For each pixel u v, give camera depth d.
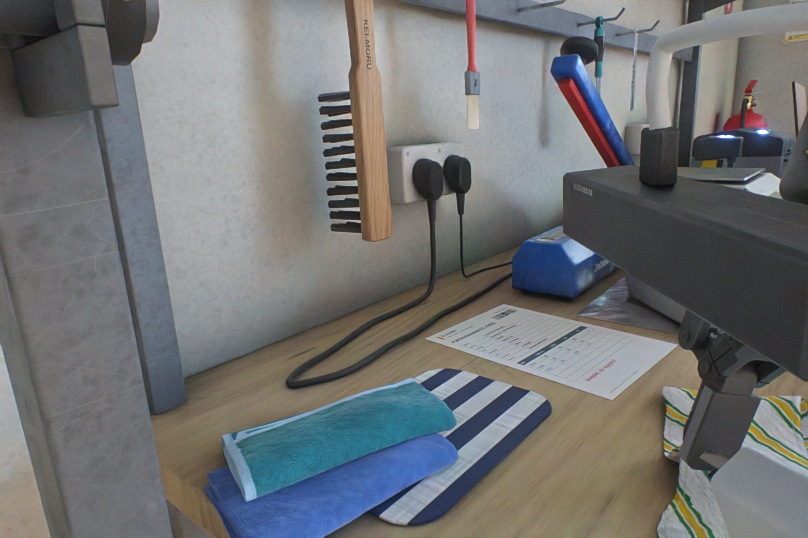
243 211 0.553
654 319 0.612
